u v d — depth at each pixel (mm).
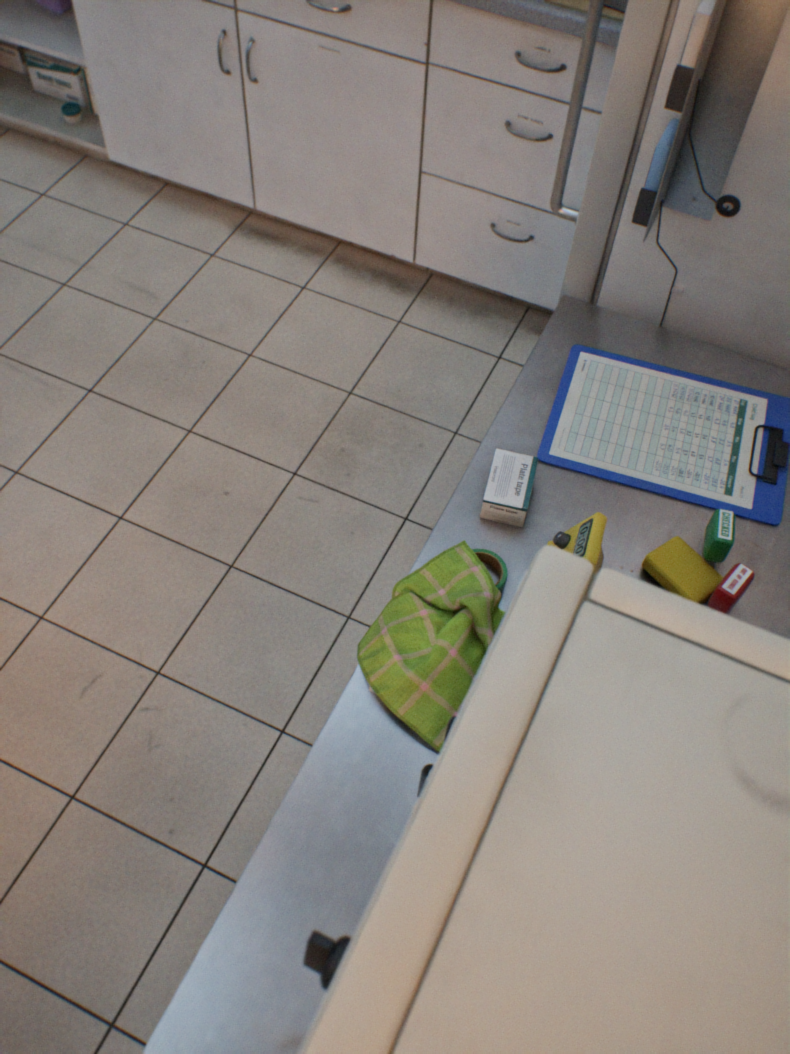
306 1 2197
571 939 497
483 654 1092
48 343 2608
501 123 2236
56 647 2090
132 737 1980
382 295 2763
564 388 1352
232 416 2483
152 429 2449
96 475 2359
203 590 2185
